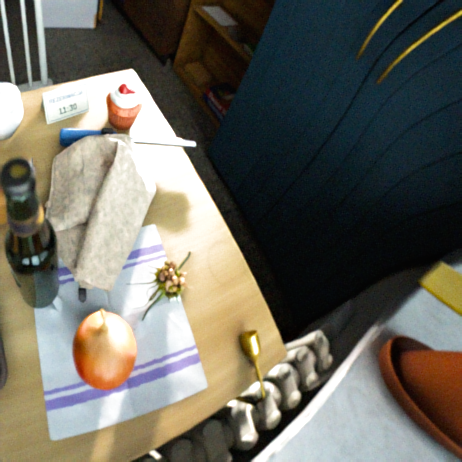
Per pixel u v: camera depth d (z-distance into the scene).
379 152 0.541
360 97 0.582
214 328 0.347
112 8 2.417
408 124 0.453
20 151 0.512
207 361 0.325
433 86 0.410
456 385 0.206
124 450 0.277
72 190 0.424
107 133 0.487
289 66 0.855
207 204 0.451
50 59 1.965
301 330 0.902
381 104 0.510
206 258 0.401
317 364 0.364
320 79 0.734
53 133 0.536
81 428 0.291
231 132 1.246
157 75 1.875
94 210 0.384
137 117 0.560
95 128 0.543
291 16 0.785
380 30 0.470
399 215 0.497
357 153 0.632
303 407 0.352
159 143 0.496
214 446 0.321
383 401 0.234
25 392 0.313
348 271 0.703
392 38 0.451
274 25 0.873
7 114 0.470
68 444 0.282
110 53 2.011
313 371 0.353
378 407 0.232
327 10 0.624
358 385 0.246
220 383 0.309
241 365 0.318
